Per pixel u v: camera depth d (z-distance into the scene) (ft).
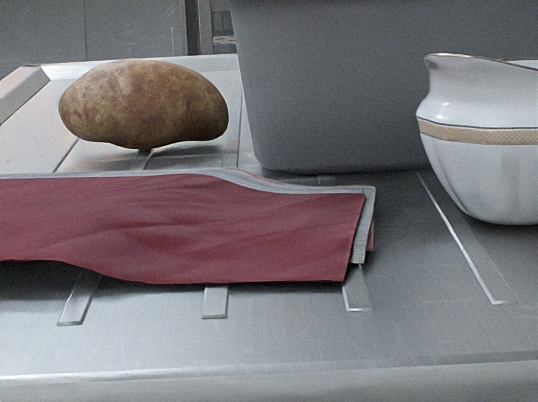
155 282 1.695
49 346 1.498
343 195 2.026
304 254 1.743
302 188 2.118
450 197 1.948
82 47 15.660
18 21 15.585
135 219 1.828
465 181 1.864
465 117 1.817
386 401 1.400
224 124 2.654
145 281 1.697
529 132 1.781
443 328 1.491
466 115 1.817
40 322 1.587
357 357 1.412
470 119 1.811
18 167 2.557
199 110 2.606
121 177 2.078
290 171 2.333
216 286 1.682
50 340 1.519
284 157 2.316
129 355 1.455
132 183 2.028
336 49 2.235
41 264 1.847
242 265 1.726
